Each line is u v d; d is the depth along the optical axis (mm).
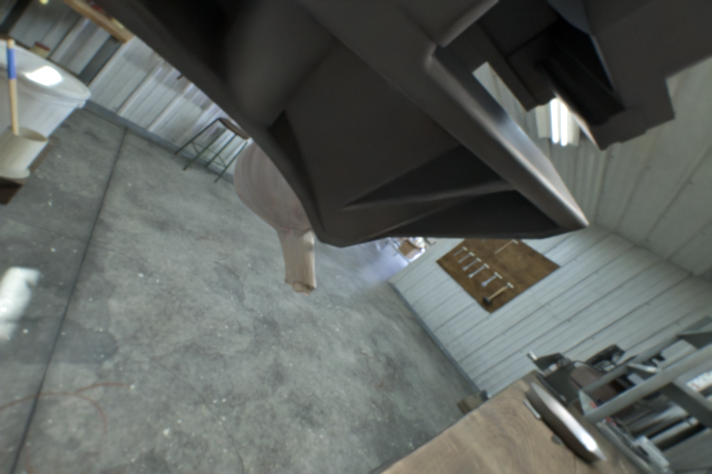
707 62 1135
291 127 52
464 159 52
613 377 1801
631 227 2607
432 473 244
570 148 2264
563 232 55
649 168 1838
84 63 2003
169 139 2570
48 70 1121
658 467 1310
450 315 3469
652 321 2506
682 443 1592
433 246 3999
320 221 89
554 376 1080
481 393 2683
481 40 57
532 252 3255
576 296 2881
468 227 70
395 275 4122
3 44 1041
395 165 62
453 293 3553
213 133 2697
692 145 1486
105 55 1388
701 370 2238
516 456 389
